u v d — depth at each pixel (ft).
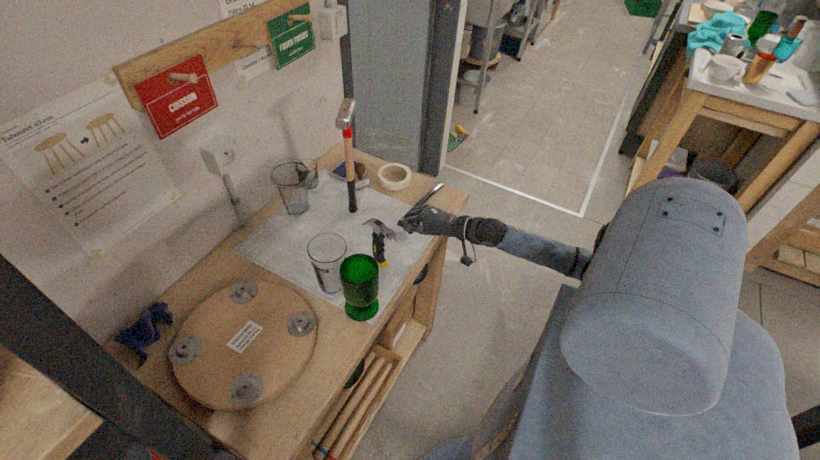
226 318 3.055
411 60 6.936
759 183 6.331
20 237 2.247
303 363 2.859
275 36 3.179
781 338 6.470
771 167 6.114
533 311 6.583
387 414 5.421
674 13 11.871
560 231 7.789
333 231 3.796
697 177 7.181
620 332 0.988
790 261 6.877
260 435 2.619
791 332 6.552
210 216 3.431
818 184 5.966
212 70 2.825
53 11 1.995
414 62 6.940
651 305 0.967
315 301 3.294
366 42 7.035
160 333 3.049
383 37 6.852
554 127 10.136
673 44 7.713
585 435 1.345
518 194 8.430
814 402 5.806
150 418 1.524
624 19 15.099
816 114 5.386
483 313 6.515
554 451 1.474
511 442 1.676
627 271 1.072
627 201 1.383
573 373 1.517
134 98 2.431
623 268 1.089
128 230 2.805
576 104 10.916
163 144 2.791
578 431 1.369
